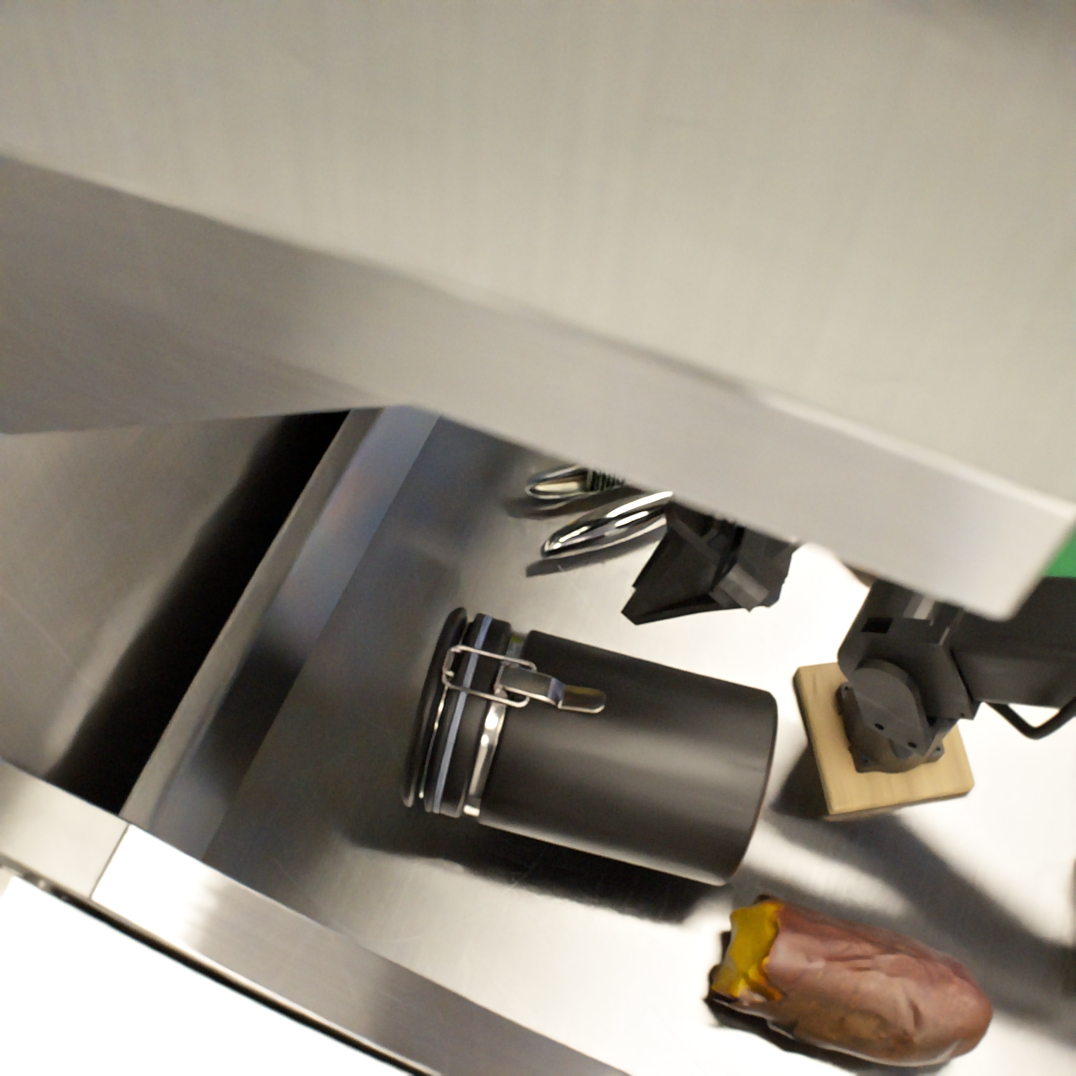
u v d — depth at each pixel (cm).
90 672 54.7
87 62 15.3
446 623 63.8
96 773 58.9
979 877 69.1
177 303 19.1
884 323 14.0
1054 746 73.6
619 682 62.6
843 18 11.1
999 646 57.3
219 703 61.5
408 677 73.6
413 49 13.3
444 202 15.2
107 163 16.9
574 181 14.1
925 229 12.7
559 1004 64.3
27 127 16.8
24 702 49.5
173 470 56.1
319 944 41.0
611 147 13.5
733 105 12.4
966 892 68.6
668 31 11.9
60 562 48.7
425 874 67.6
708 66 12.1
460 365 17.7
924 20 10.7
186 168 16.4
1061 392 13.7
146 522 55.3
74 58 15.3
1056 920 67.9
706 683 64.1
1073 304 12.7
